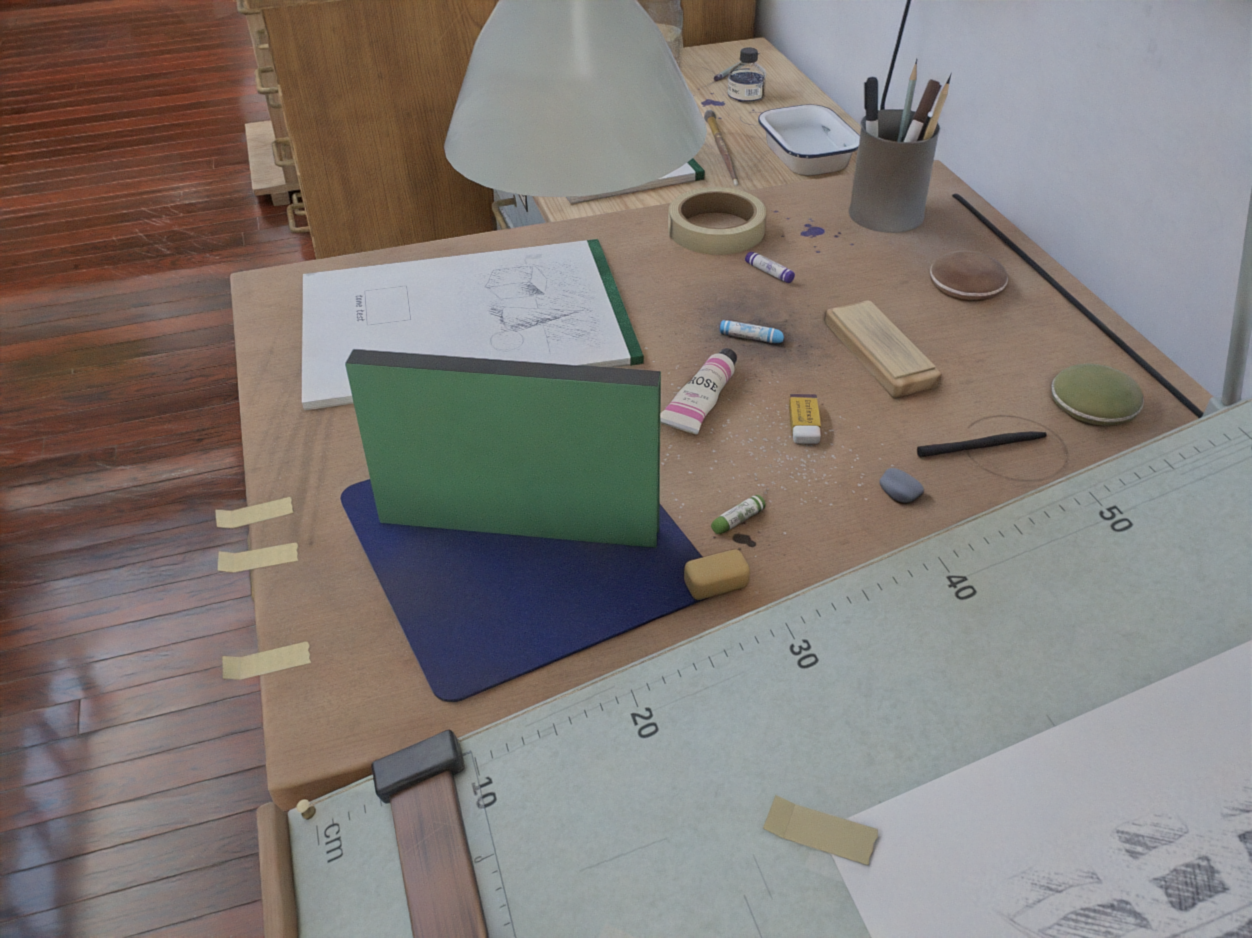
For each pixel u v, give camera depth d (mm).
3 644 1730
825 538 820
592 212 1277
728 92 1507
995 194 1234
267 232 2692
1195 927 489
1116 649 591
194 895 1415
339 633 756
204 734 1600
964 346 1001
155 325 2394
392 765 642
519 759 640
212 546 1887
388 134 1647
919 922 520
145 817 1500
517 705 710
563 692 717
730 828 578
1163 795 531
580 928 563
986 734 577
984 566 648
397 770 639
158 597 1800
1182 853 511
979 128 1238
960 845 540
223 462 2051
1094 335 1012
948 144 1305
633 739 630
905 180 1117
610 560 800
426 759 639
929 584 649
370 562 801
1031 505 669
